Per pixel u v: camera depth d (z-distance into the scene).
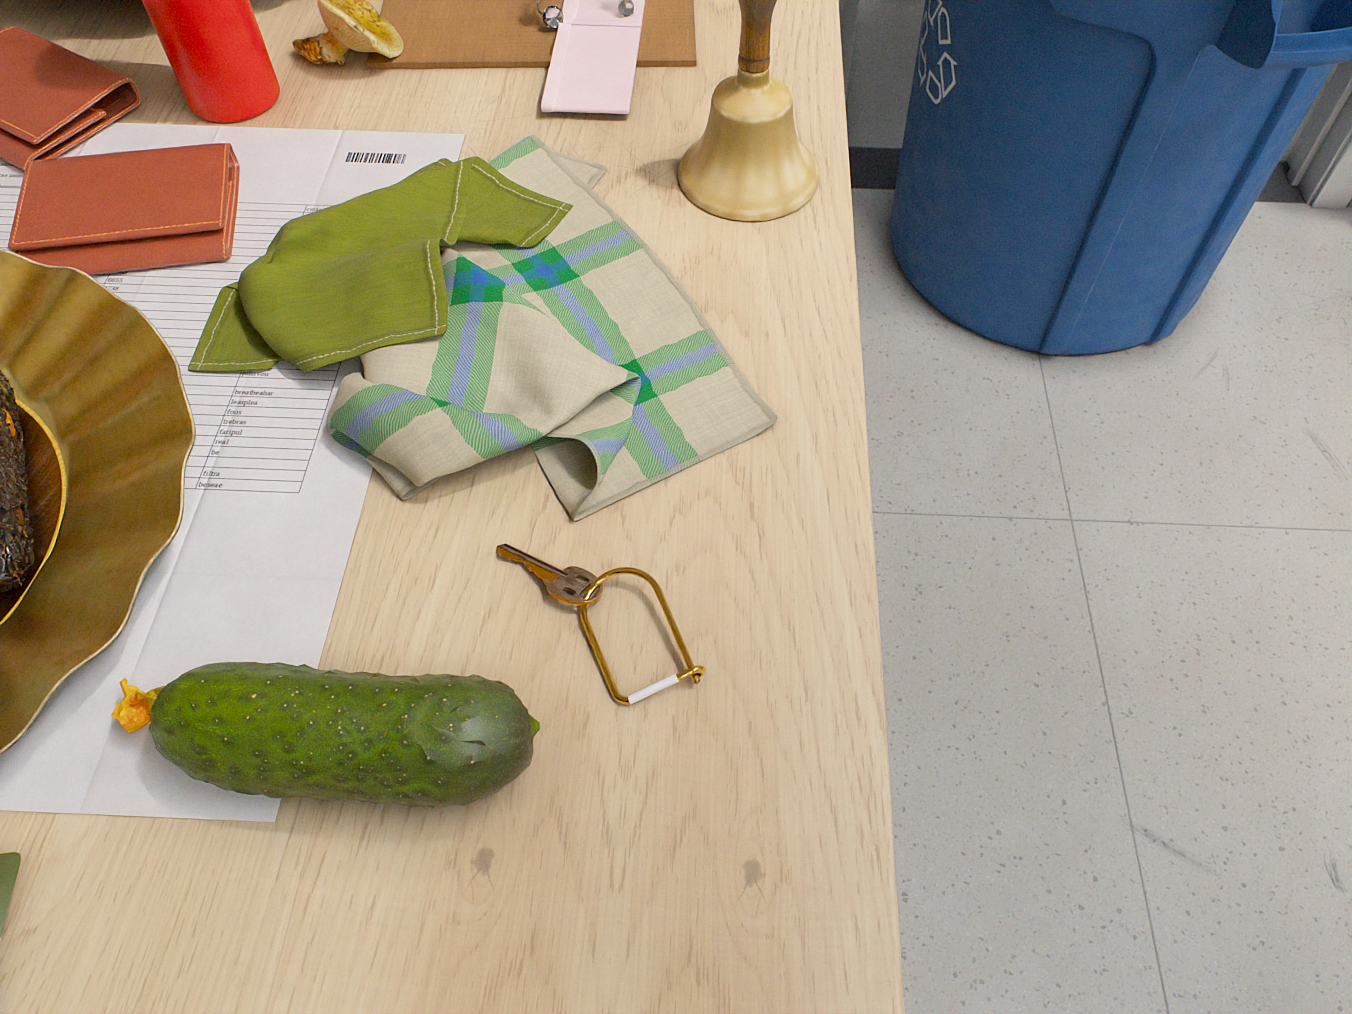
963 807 1.234
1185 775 1.258
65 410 0.493
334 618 0.444
